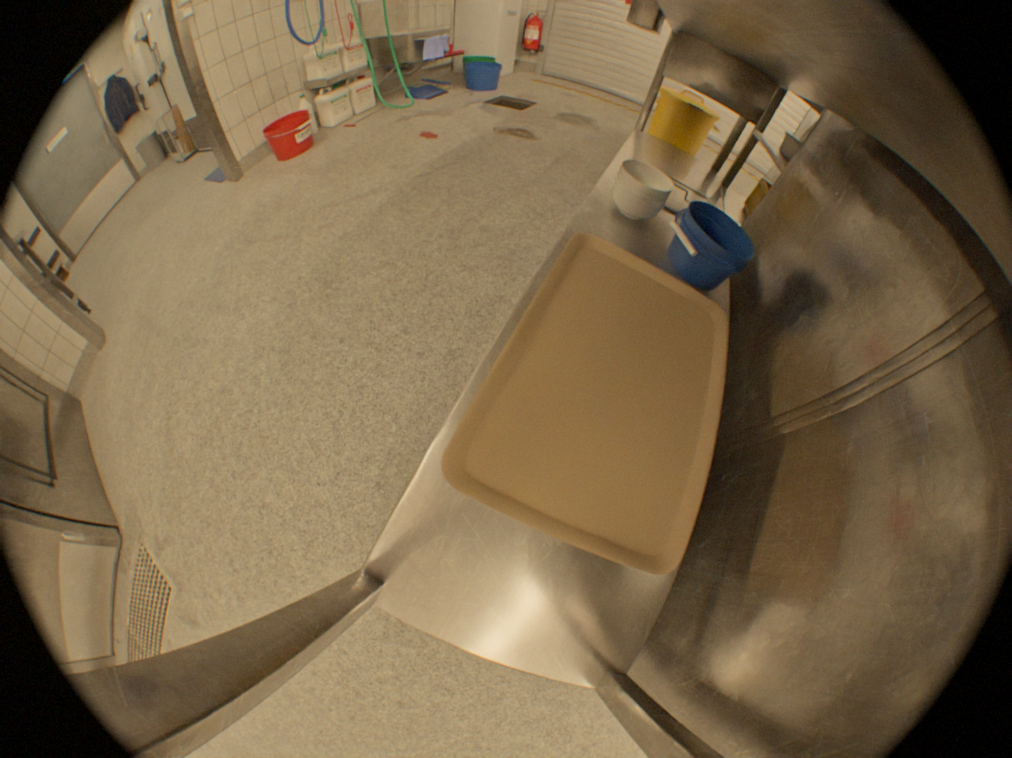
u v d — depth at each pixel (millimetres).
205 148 1214
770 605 195
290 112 1008
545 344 465
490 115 1333
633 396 447
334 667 396
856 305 228
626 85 1790
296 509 535
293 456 579
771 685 114
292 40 626
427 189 968
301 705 319
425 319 748
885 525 106
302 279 767
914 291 118
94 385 479
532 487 381
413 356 706
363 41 882
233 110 684
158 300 684
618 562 336
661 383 461
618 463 404
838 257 272
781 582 202
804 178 372
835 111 168
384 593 313
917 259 107
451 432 409
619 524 370
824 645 95
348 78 1072
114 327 600
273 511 522
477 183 1005
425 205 928
